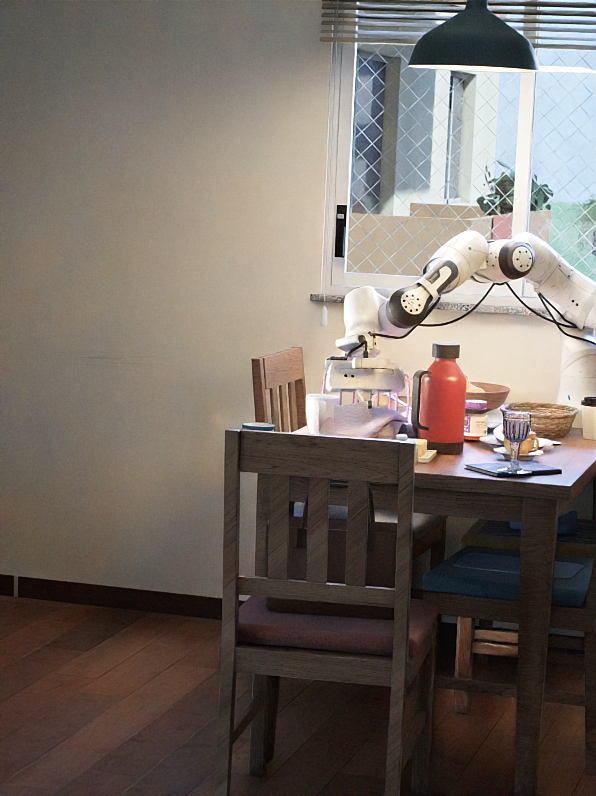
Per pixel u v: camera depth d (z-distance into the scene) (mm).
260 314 6306
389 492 4828
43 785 4738
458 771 4986
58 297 6486
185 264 6356
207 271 6339
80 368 6491
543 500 4720
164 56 6302
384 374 5208
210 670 5832
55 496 6563
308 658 4405
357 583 4358
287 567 4382
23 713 5317
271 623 4480
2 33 6443
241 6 6217
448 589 5055
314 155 6204
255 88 6232
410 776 4930
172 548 6471
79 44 6375
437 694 5682
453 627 6236
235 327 6333
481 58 5073
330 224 6227
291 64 6193
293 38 6183
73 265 6460
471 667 5493
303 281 6256
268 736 4980
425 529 5778
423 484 4754
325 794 4766
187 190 6328
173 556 6473
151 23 6302
